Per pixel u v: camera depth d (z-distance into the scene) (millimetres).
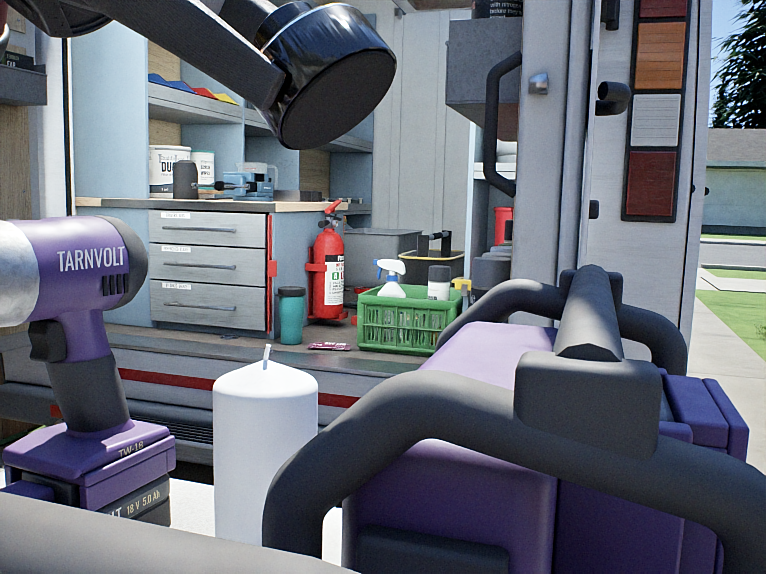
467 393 194
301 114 219
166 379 1966
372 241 3329
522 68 756
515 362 328
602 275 378
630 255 1536
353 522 231
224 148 2784
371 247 3336
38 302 385
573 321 229
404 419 197
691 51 1447
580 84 724
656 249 1518
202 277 2155
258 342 2074
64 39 2017
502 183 795
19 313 377
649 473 178
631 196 1501
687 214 1492
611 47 1495
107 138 2203
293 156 3293
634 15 1463
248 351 1952
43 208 2024
